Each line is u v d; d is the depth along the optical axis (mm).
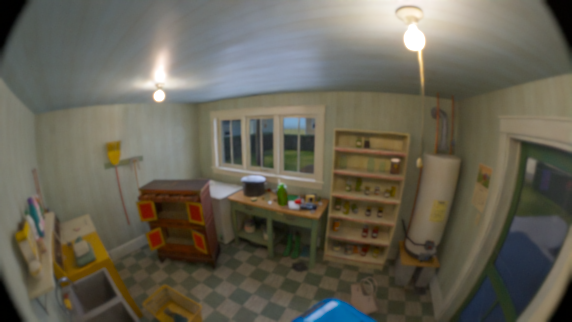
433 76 1087
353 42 822
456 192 1682
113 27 391
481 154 1167
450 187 1496
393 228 2063
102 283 872
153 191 1998
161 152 2895
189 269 2227
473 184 1292
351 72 1410
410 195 2204
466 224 1302
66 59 377
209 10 512
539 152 410
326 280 2172
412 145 2091
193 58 1005
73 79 629
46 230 491
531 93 369
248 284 2099
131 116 2267
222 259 2551
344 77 1602
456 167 1449
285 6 536
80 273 716
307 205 2401
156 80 1339
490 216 886
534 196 448
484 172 1094
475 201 1203
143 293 1567
